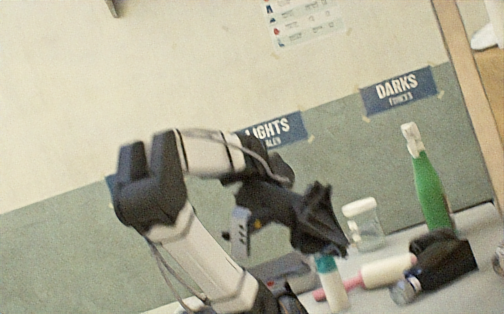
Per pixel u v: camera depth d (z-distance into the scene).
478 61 2.342
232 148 1.786
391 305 2.014
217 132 1.765
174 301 4.644
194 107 4.574
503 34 2.187
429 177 2.423
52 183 4.645
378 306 2.041
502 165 1.452
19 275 4.687
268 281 2.682
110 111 4.602
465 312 1.788
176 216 1.623
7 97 4.632
